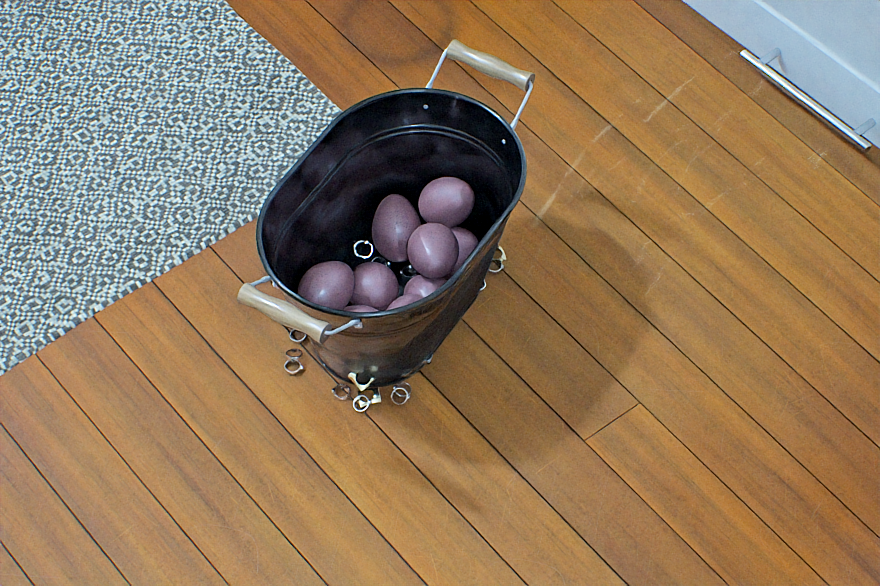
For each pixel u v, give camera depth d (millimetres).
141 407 2572
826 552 2434
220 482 2507
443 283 2595
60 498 2502
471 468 2512
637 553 2439
